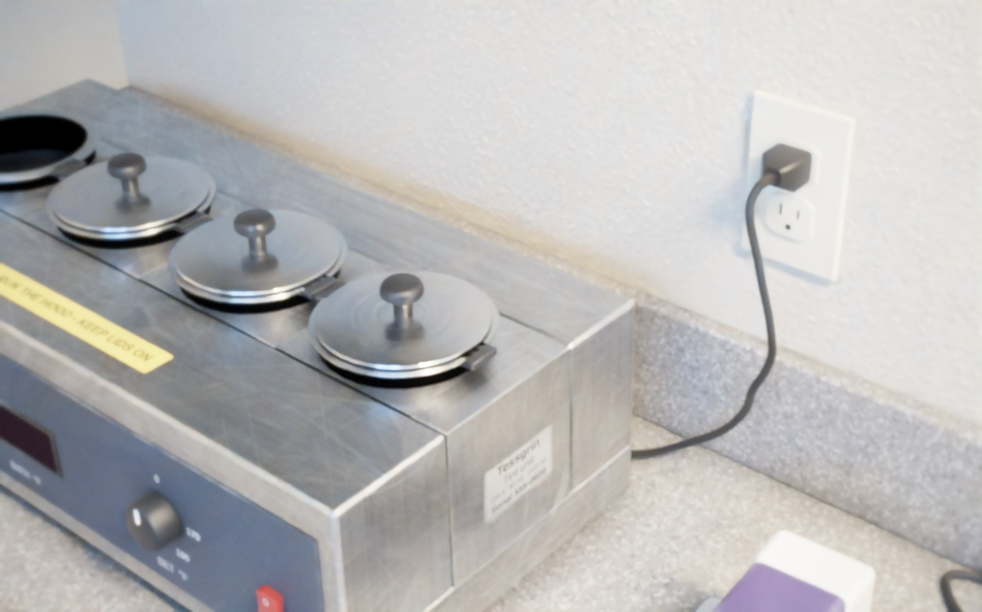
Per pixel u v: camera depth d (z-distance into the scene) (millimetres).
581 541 1040
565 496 998
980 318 944
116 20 1413
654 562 1021
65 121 1200
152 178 1100
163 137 1196
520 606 989
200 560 931
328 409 892
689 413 1117
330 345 919
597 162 1097
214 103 1371
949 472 986
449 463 882
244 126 1356
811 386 1031
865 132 942
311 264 997
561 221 1146
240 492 869
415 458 855
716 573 1011
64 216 1060
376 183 1269
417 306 949
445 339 920
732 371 1072
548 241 1164
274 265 995
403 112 1210
